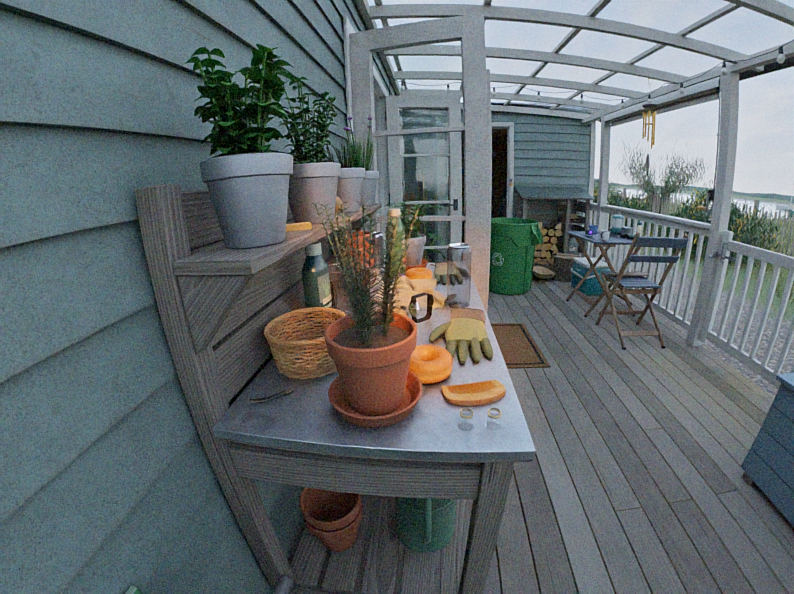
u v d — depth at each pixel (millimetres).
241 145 403
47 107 234
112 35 291
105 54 296
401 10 1635
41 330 246
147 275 398
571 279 3776
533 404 1712
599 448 1336
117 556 290
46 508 222
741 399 1437
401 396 481
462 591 539
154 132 389
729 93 1533
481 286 1549
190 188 480
